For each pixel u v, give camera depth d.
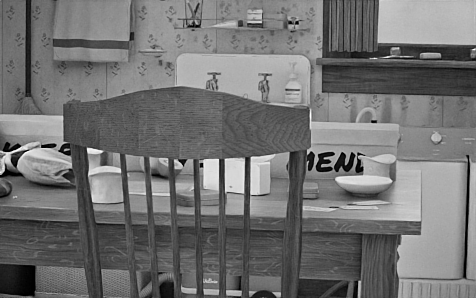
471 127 4.618
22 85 4.893
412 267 4.294
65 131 2.027
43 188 2.433
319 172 2.653
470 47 4.624
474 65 4.545
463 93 4.591
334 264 2.167
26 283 4.741
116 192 2.239
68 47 4.760
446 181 4.245
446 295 4.288
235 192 2.403
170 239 2.211
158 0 4.767
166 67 4.788
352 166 2.641
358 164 2.639
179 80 4.754
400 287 4.306
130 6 4.752
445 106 4.626
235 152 1.954
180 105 1.956
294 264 2.020
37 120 2.766
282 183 2.569
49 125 2.747
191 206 2.211
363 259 2.136
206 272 2.206
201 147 1.958
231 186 2.413
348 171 2.643
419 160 4.238
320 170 2.652
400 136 4.565
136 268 2.227
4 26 4.881
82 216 2.066
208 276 4.467
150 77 4.803
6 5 4.871
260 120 1.948
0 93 4.911
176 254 2.047
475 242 4.249
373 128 2.657
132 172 2.732
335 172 2.648
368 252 2.133
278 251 2.181
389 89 4.636
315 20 4.675
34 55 4.872
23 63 4.883
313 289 4.760
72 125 2.020
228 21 4.629
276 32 4.704
